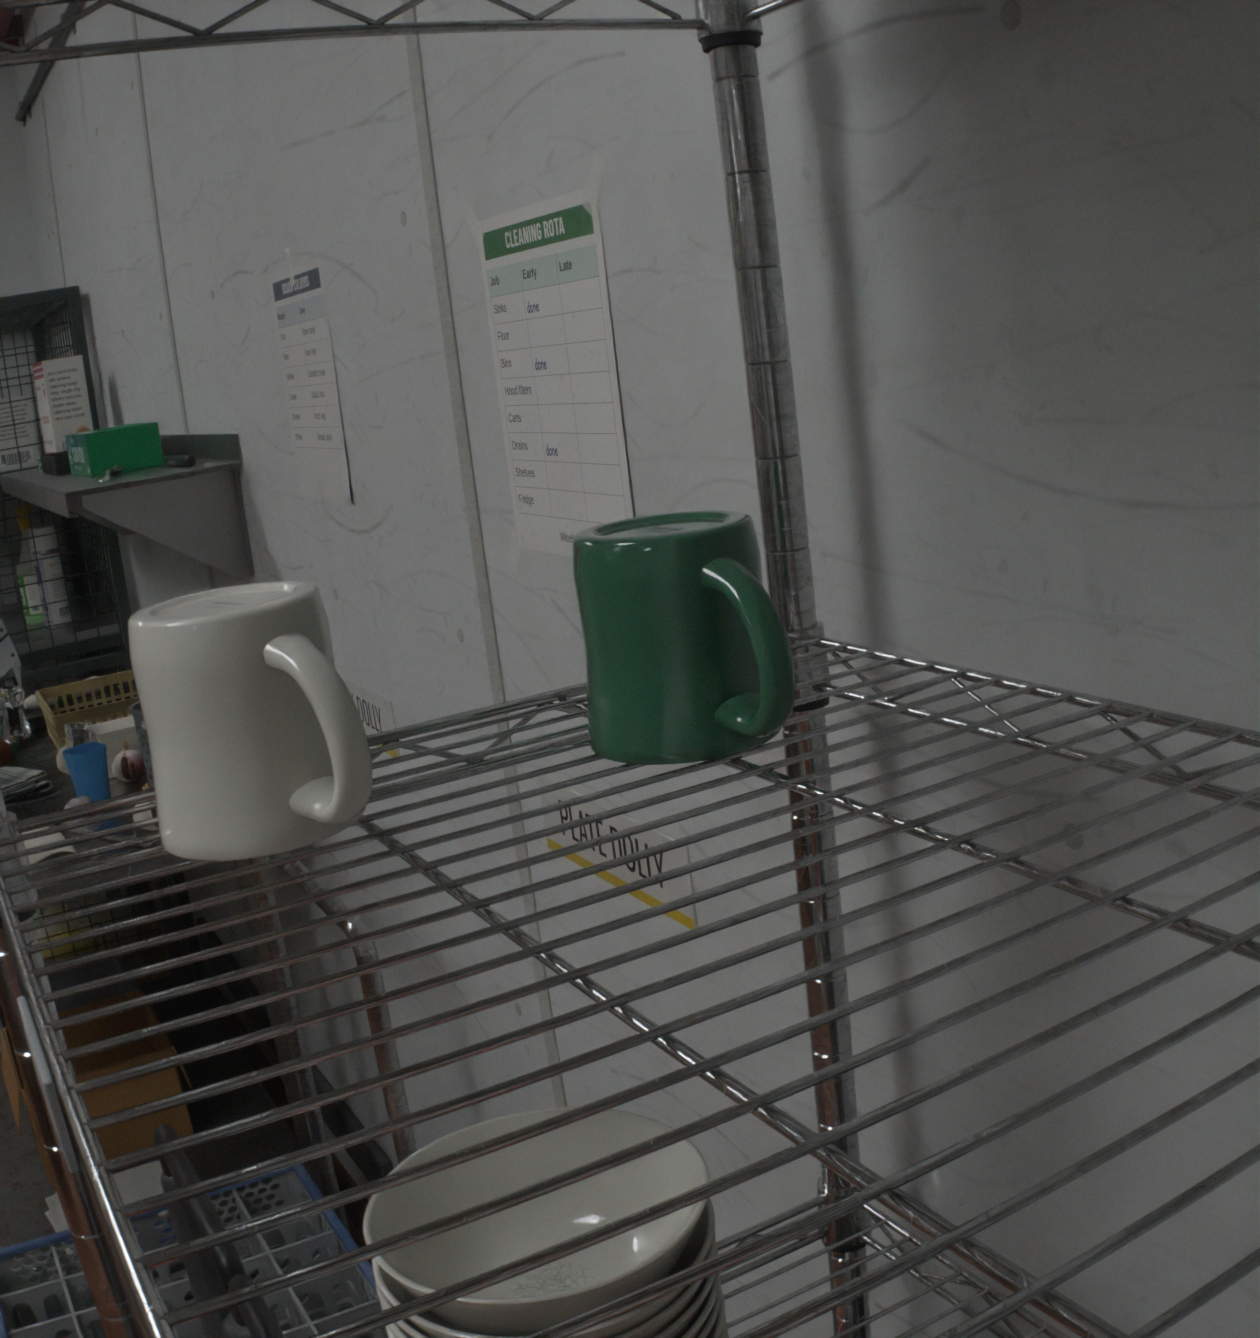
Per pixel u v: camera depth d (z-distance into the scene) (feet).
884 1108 1.043
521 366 3.856
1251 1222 2.158
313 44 4.803
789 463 2.546
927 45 2.261
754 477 3.002
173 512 6.816
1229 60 1.764
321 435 5.550
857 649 2.481
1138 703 2.192
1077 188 2.063
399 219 4.414
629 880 3.928
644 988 1.295
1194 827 2.136
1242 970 2.098
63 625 10.598
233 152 5.931
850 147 2.496
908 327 2.476
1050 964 2.497
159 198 7.358
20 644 10.158
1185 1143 2.269
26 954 1.518
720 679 1.931
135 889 13.529
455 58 3.825
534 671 4.217
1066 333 2.156
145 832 6.937
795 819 2.709
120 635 10.505
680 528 1.992
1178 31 1.823
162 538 6.808
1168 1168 2.315
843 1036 2.799
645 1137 2.138
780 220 2.726
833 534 2.804
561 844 4.289
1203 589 2.030
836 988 2.772
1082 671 2.287
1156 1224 0.860
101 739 7.953
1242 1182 2.164
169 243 7.323
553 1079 4.806
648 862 3.801
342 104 4.661
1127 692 2.208
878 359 2.567
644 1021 1.254
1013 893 1.398
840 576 2.813
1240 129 1.781
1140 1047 2.329
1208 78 1.802
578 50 3.242
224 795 1.740
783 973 3.329
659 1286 0.869
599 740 2.003
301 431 5.791
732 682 1.940
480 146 3.802
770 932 3.342
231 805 1.742
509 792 4.573
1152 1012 2.290
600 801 4.009
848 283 2.592
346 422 5.264
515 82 3.548
